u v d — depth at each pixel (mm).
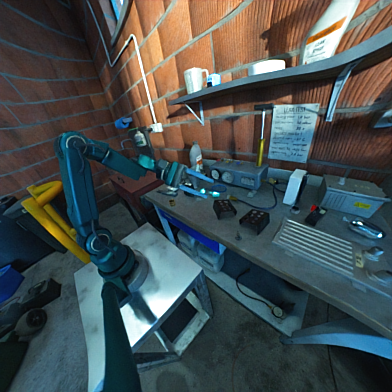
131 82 1220
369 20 309
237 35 495
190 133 1065
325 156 533
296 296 692
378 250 251
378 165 406
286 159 670
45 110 1353
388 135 361
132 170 360
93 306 326
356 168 463
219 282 873
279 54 446
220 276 908
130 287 340
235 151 873
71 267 1381
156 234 550
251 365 593
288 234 392
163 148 1457
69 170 212
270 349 633
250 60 529
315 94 442
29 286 1188
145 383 588
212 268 907
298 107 510
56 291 1075
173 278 380
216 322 824
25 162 1358
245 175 646
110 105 1848
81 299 344
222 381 561
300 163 634
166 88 975
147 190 919
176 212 616
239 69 585
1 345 695
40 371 684
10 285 1132
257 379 546
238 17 453
